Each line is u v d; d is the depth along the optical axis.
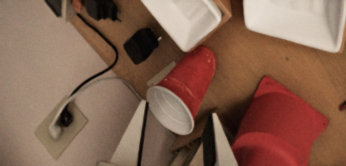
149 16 0.407
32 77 0.521
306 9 0.215
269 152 0.286
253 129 0.302
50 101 0.523
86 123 0.544
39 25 0.575
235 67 0.357
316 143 0.332
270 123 0.292
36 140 0.475
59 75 0.555
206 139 0.145
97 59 0.616
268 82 0.326
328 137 0.309
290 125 0.282
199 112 0.483
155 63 0.477
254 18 0.244
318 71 0.267
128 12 0.435
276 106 0.307
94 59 0.612
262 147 0.295
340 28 0.176
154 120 0.622
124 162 0.108
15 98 0.483
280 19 0.231
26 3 0.577
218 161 0.120
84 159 0.511
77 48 0.602
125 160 0.109
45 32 0.576
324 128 0.300
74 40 0.606
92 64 0.605
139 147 0.121
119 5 0.438
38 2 0.595
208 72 0.347
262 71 0.329
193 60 0.344
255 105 0.342
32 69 0.527
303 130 0.283
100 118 0.564
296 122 0.285
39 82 0.525
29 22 0.564
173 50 0.422
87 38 0.595
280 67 0.305
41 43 0.561
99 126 0.556
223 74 0.382
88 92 0.574
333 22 0.188
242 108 0.399
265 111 0.312
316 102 0.293
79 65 0.588
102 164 0.099
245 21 0.245
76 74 0.576
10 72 0.497
